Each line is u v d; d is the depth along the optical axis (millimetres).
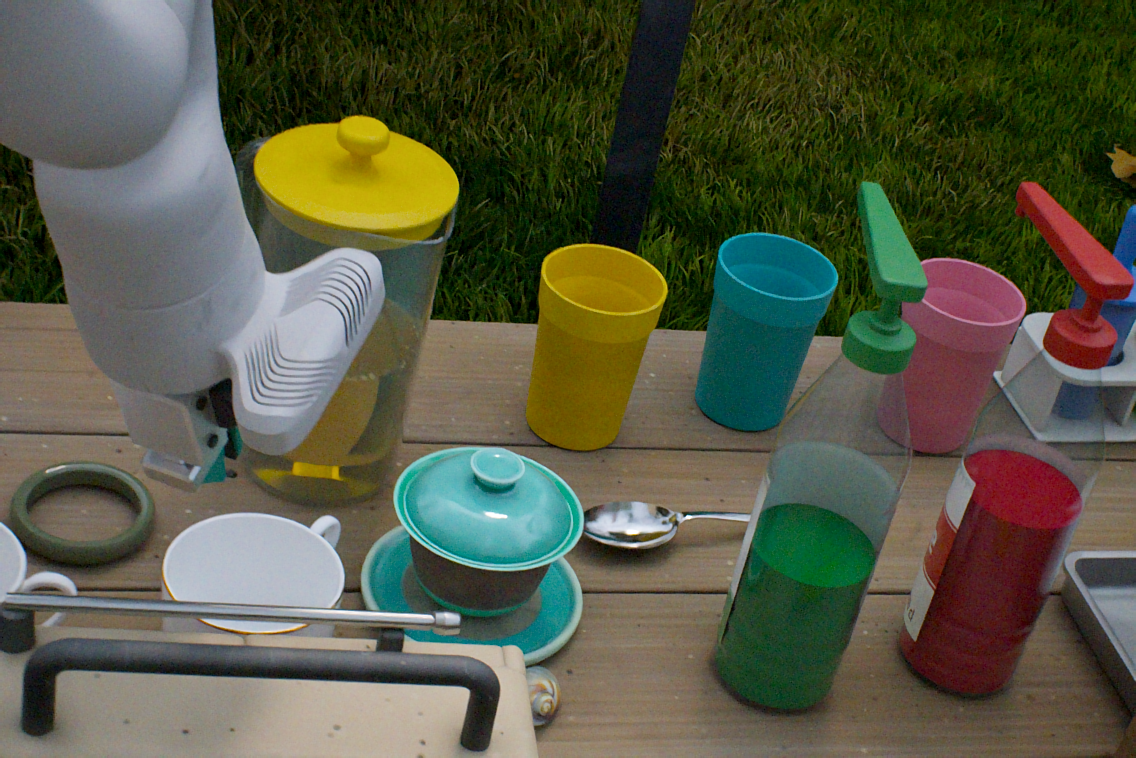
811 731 1029
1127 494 1261
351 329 766
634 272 1184
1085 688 1098
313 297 766
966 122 3467
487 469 1007
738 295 1184
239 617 804
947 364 1213
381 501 1118
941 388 1224
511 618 1047
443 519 997
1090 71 3704
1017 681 1092
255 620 806
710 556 1132
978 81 3603
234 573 1011
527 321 2711
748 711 1033
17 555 945
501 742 804
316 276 772
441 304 2709
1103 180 3407
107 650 744
